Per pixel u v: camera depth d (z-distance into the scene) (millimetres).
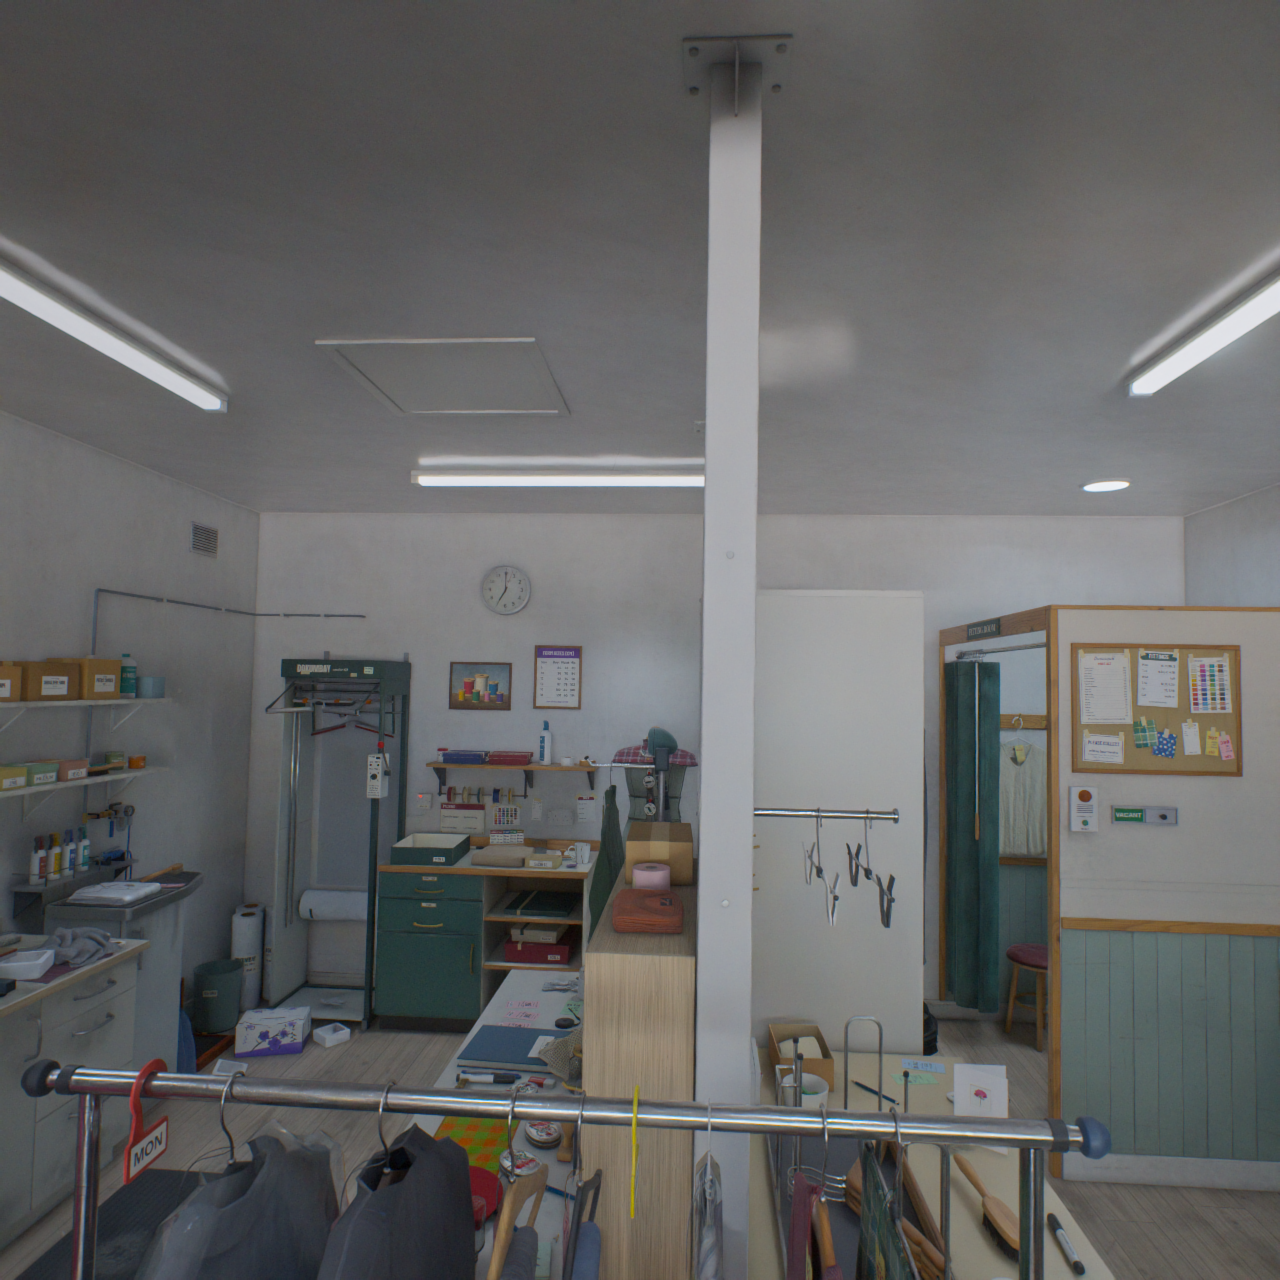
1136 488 3993
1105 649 3147
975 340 2340
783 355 2473
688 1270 1229
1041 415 2965
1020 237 1803
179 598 4224
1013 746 4560
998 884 4207
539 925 4388
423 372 2651
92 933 2933
